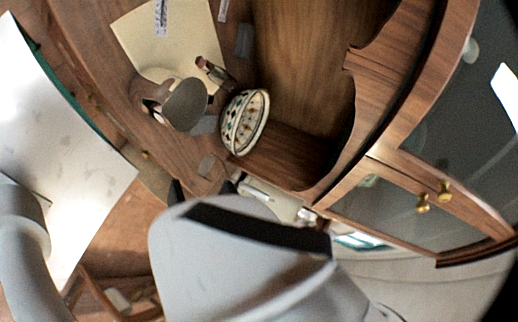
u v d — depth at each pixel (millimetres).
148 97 215
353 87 438
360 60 161
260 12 421
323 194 445
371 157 236
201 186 601
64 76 594
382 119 195
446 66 73
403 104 141
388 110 179
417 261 828
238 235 53
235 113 461
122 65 215
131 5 174
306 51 447
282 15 395
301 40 428
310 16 355
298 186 588
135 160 1056
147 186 935
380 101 180
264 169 645
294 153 667
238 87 552
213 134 537
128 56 217
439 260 252
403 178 210
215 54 390
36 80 113
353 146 270
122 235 1386
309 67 484
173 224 60
